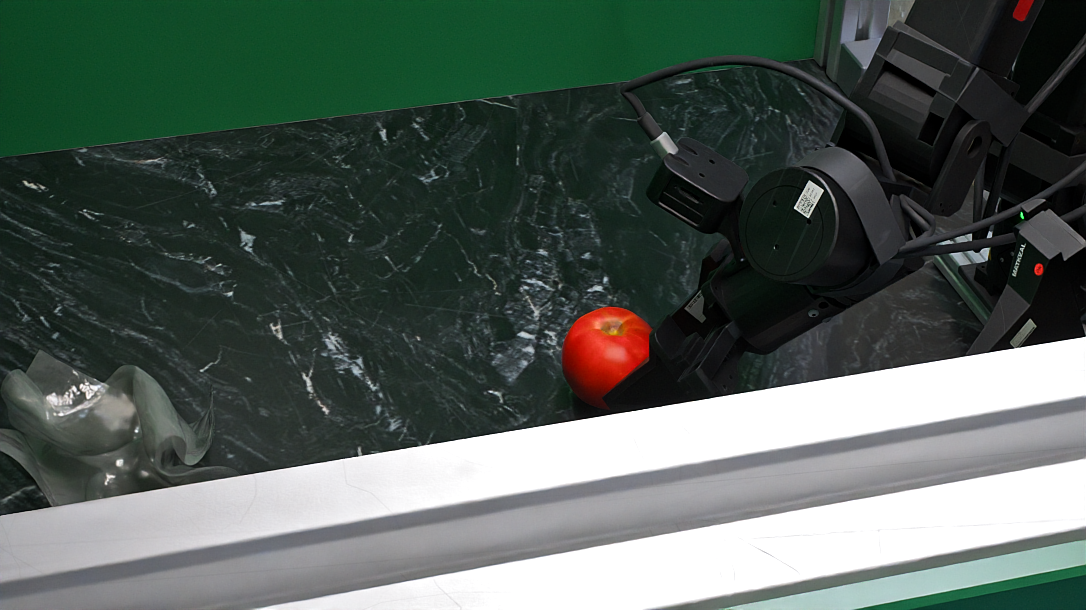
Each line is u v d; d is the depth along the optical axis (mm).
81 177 1512
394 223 1480
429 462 284
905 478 299
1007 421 298
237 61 1541
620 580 267
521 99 1623
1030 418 299
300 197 1502
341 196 1505
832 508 280
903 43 1176
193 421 1297
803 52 1685
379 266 1437
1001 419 298
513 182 1528
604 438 290
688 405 296
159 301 1396
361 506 277
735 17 1647
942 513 280
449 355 1361
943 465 299
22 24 1475
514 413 1316
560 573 268
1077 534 279
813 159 1162
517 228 1481
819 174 1142
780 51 1678
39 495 1238
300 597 276
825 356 1375
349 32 1554
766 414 295
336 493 279
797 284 1212
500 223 1485
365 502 277
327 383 1333
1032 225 915
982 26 1155
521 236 1473
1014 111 1185
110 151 1541
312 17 1539
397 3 1553
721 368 1224
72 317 1378
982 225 1176
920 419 296
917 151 1168
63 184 1503
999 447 301
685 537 274
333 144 1560
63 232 1455
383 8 1552
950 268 1447
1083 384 304
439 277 1430
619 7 1611
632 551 272
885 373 304
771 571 270
